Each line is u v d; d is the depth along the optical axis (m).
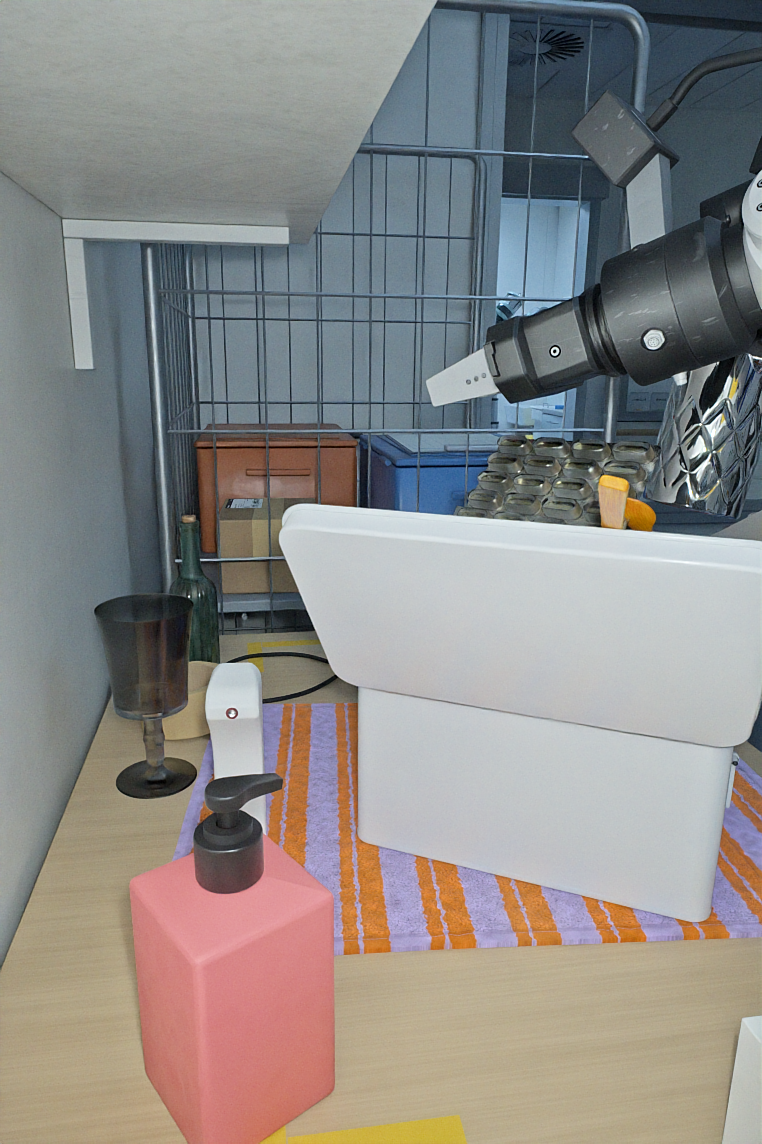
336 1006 0.485
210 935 0.362
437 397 0.587
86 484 0.881
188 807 0.690
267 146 0.519
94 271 0.969
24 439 0.645
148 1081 0.434
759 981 0.508
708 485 0.691
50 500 0.722
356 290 1.922
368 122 0.464
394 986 0.501
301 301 1.909
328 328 1.935
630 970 0.516
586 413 4.738
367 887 0.588
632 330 0.497
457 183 1.894
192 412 1.767
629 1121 0.414
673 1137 0.405
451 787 0.598
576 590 0.427
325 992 0.404
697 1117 0.416
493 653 0.495
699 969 0.518
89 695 0.861
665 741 0.529
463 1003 0.488
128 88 0.409
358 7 0.312
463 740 0.585
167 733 0.813
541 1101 0.424
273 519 1.232
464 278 1.954
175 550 1.191
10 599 0.594
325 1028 0.410
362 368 1.973
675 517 4.984
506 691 0.525
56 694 0.721
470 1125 0.411
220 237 0.825
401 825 0.624
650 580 0.403
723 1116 0.417
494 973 0.513
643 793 0.544
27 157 0.554
